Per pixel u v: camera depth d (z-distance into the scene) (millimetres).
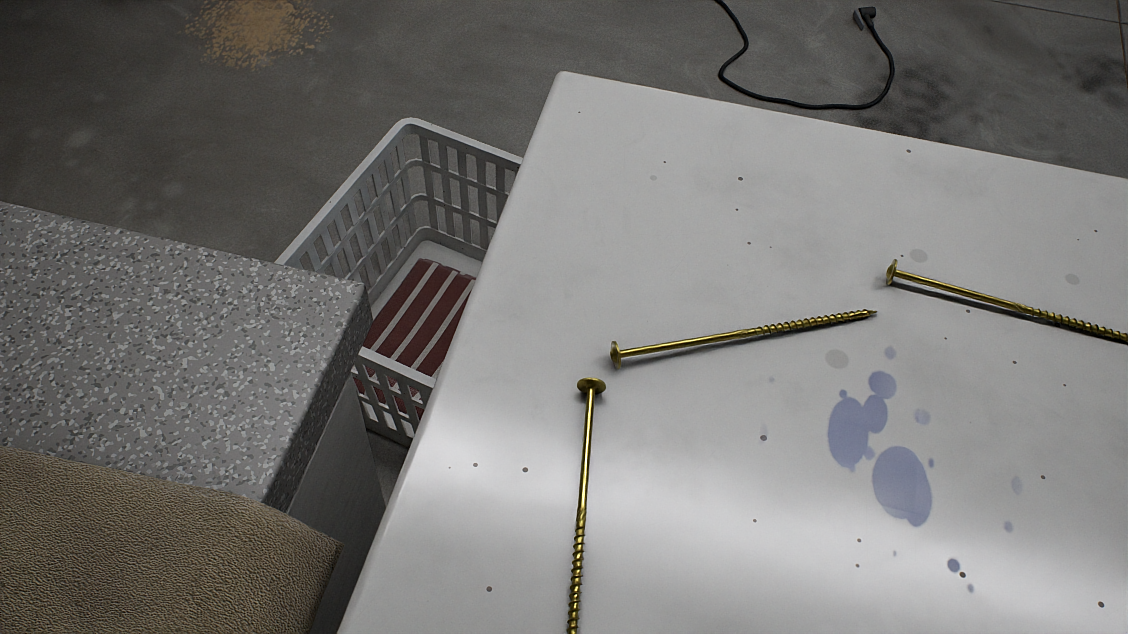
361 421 652
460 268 1769
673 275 535
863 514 455
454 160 1934
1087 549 448
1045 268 545
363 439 666
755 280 534
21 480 506
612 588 431
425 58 2111
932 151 597
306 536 508
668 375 497
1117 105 2086
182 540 485
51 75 2045
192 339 573
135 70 2062
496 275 531
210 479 521
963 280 539
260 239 1801
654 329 513
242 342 573
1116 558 446
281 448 533
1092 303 532
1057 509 459
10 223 621
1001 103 2079
